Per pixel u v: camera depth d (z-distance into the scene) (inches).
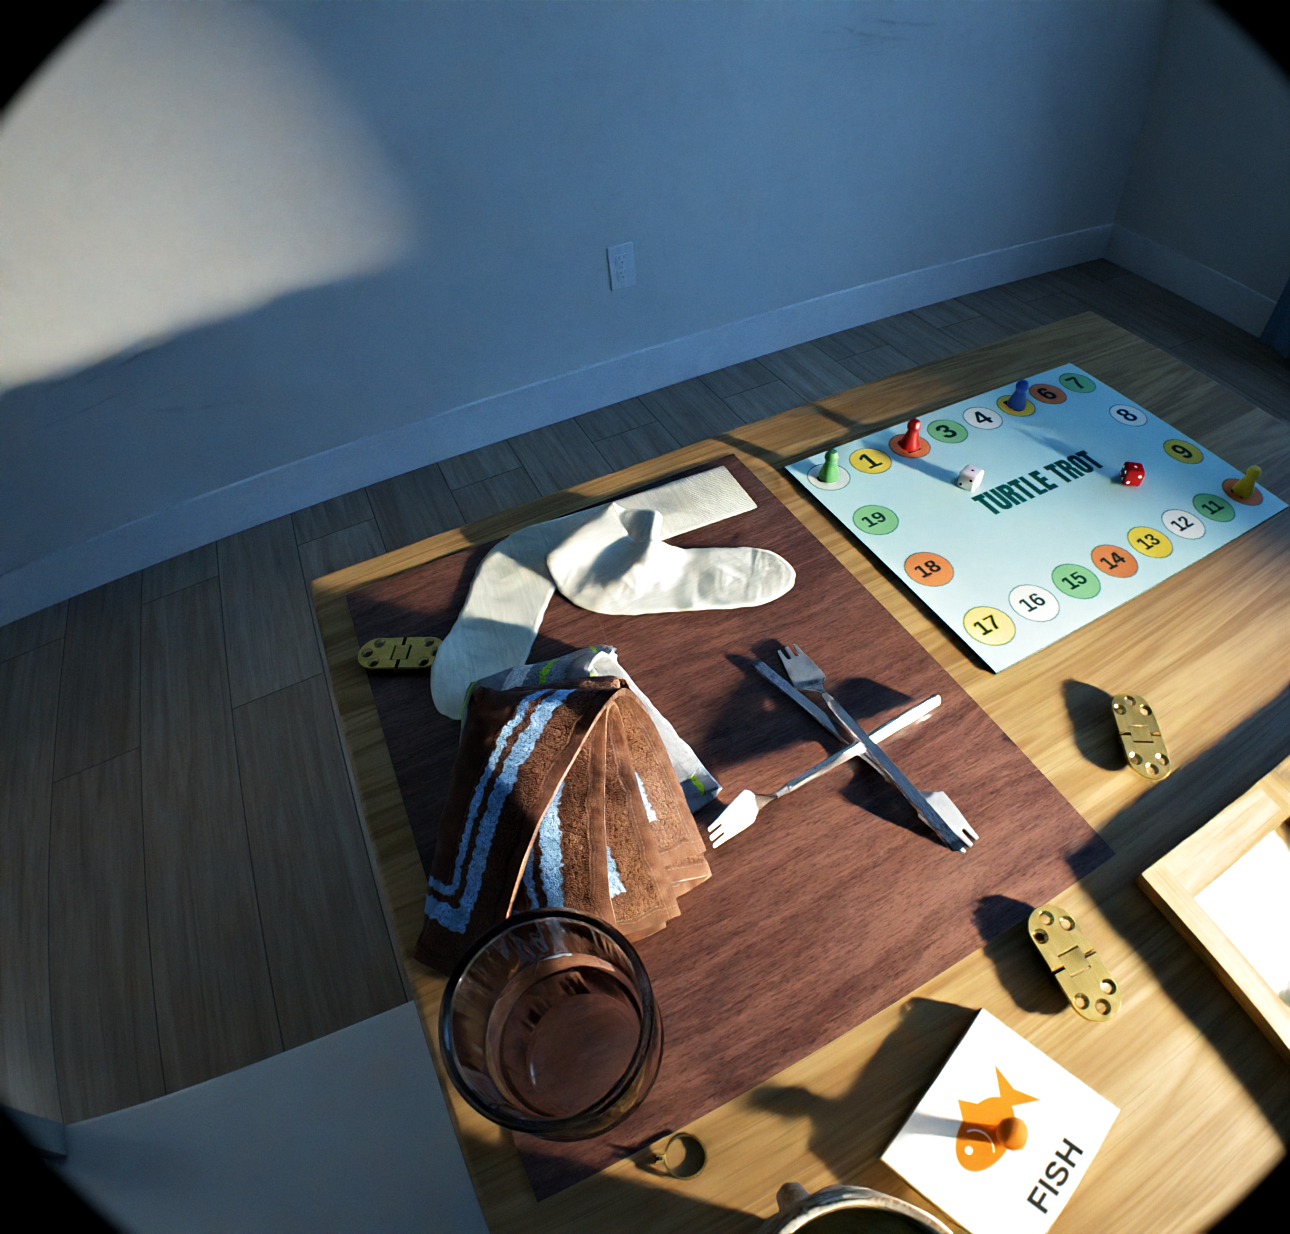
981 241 89.57
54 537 62.01
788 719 18.31
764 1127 12.55
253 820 49.46
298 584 65.04
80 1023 40.05
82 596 66.14
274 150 50.78
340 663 20.50
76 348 52.96
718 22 58.36
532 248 65.66
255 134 49.41
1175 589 20.37
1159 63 80.24
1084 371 28.25
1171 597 20.18
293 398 64.85
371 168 54.93
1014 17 68.91
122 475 61.66
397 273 61.68
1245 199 79.12
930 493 23.57
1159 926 14.26
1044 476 23.83
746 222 73.55
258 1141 21.78
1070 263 99.11
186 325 56.18
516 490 71.96
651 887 14.42
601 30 55.08
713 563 21.97
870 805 16.64
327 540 68.81
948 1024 13.47
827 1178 11.90
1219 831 15.06
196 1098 22.66
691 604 20.99
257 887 46.13
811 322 85.90
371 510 71.37
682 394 81.55
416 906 15.74
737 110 64.79
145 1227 19.48
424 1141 21.84
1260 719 17.29
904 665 19.19
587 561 22.16
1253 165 76.02
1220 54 71.96
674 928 15.09
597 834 14.54
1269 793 15.51
